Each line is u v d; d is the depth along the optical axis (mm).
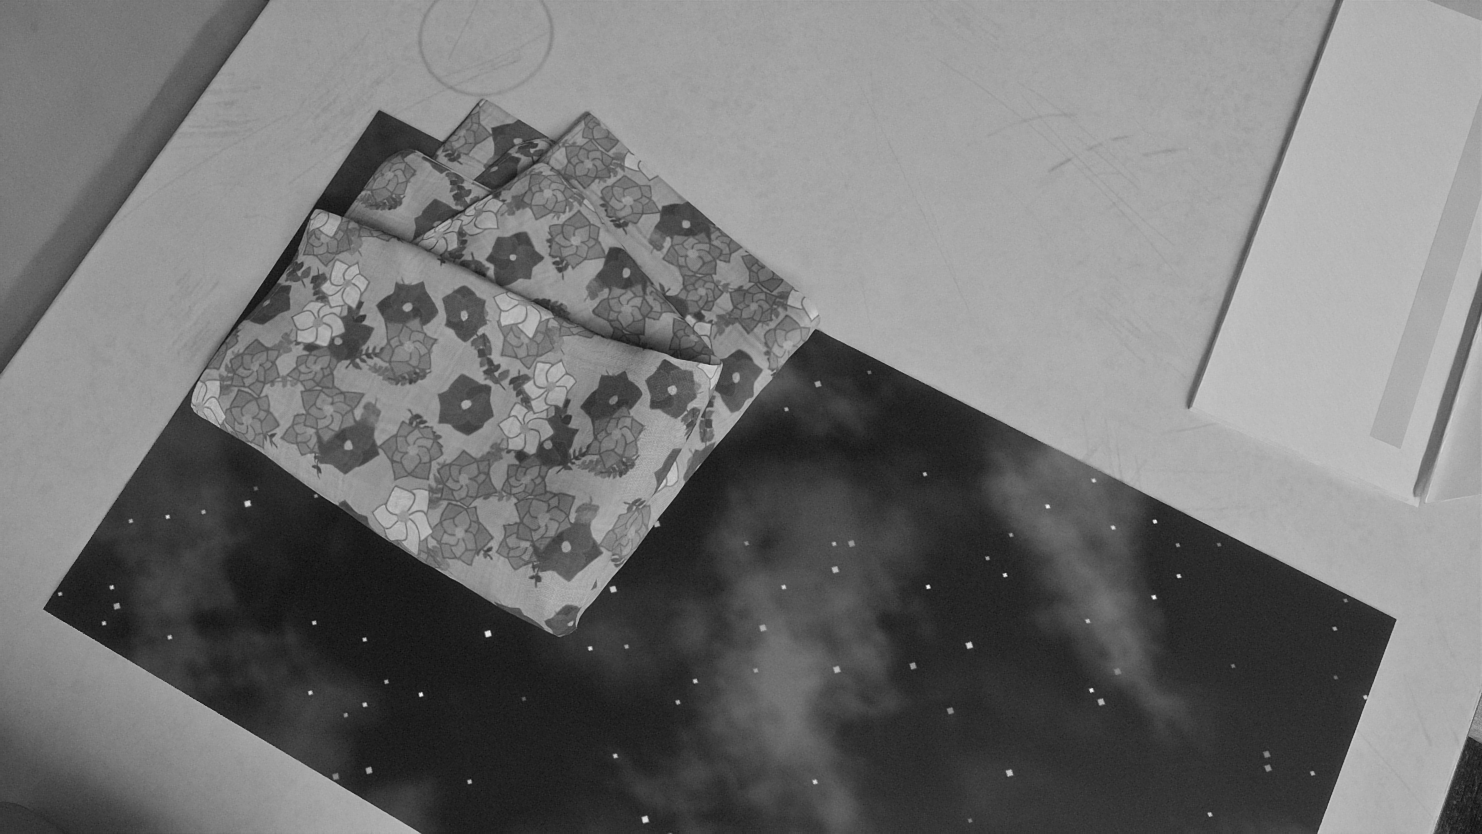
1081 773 456
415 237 509
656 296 487
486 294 482
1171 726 460
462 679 465
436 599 474
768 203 523
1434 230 514
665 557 478
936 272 514
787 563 477
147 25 549
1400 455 487
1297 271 509
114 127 559
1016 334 506
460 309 484
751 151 530
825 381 498
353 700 463
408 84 539
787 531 481
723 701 463
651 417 453
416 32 546
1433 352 499
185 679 465
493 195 509
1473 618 474
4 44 482
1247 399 494
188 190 524
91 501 487
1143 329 507
